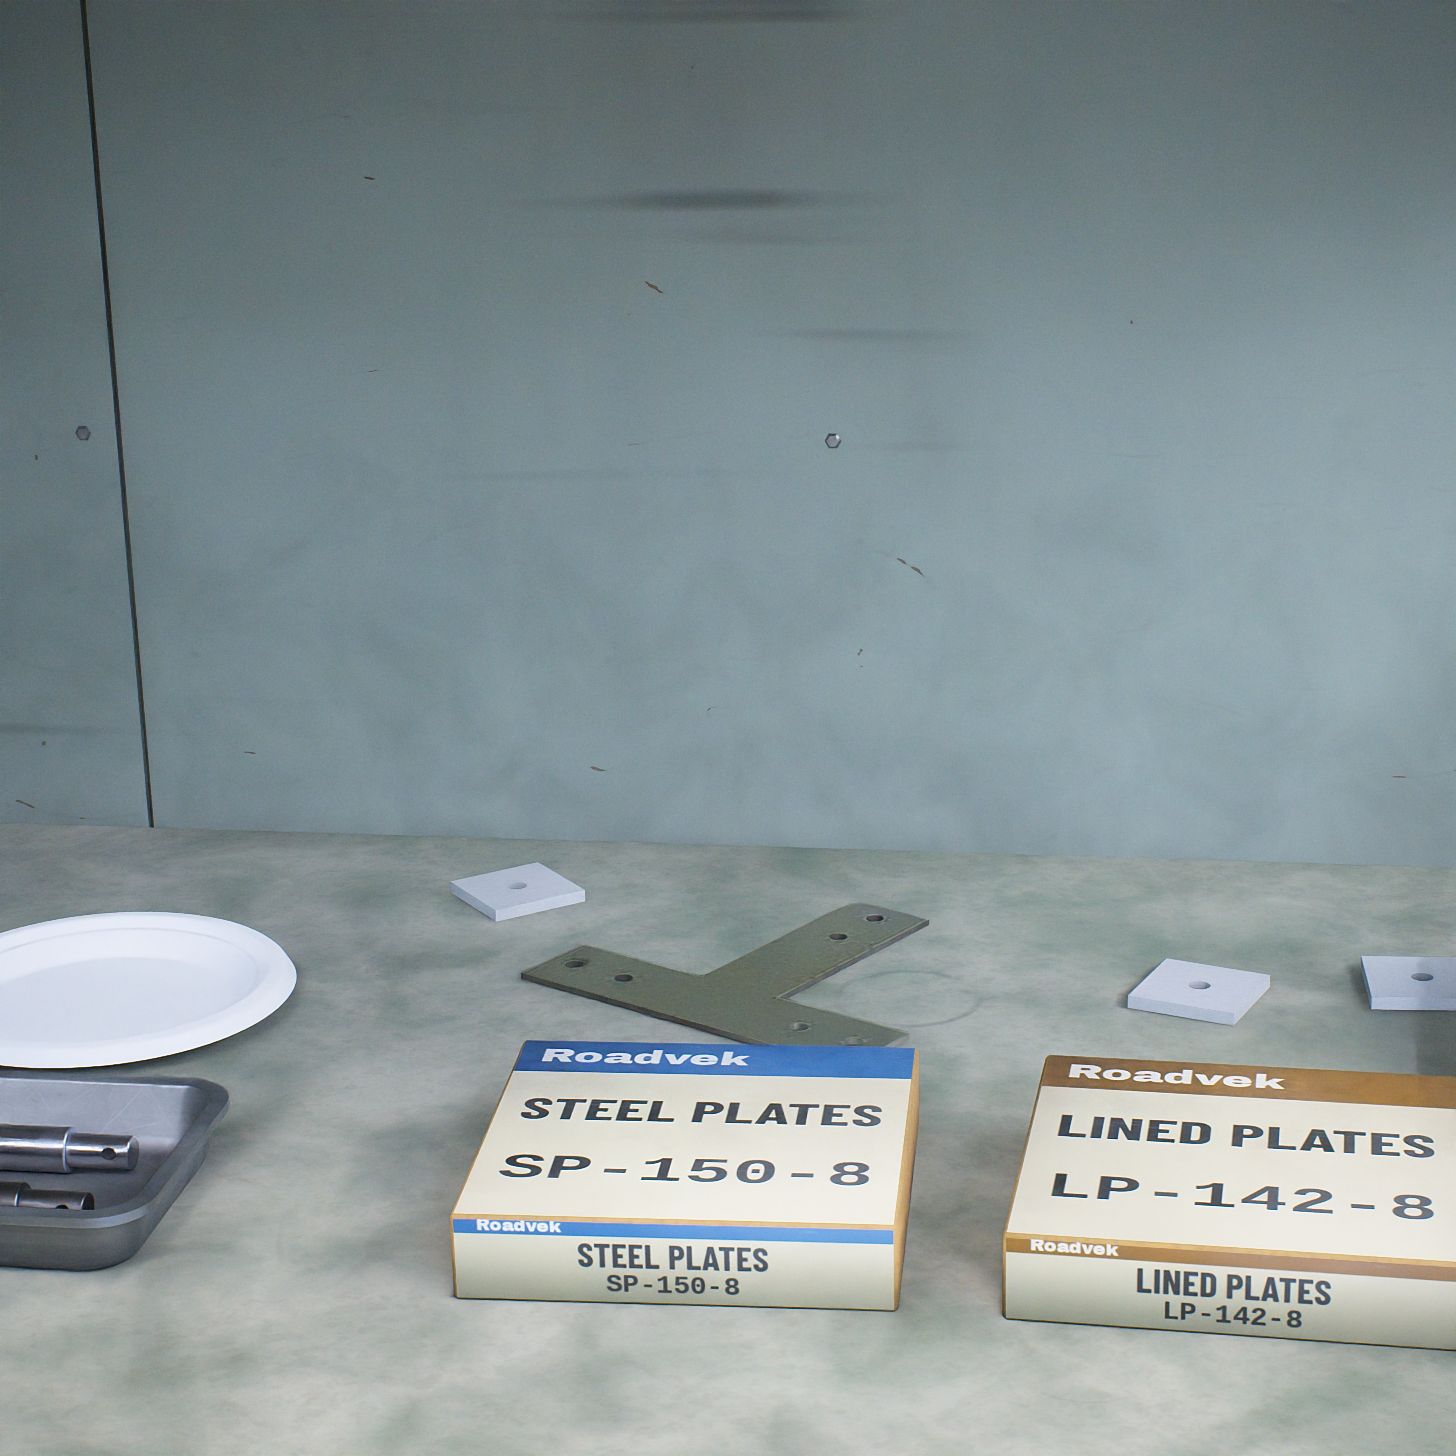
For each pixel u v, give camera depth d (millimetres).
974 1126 1291
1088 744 1640
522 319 1619
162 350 1655
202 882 1596
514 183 1599
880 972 1456
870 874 1584
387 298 1627
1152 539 1602
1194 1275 1110
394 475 1656
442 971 1471
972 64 1545
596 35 1570
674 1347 1117
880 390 1601
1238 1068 1255
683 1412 1073
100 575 1699
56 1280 1178
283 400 1653
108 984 1462
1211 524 1594
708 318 1604
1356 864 1636
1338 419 1568
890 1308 1137
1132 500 1597
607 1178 1171
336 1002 1437
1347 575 1591
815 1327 1129
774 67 1560
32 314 1661
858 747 1660
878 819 1671
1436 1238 1108
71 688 1722
